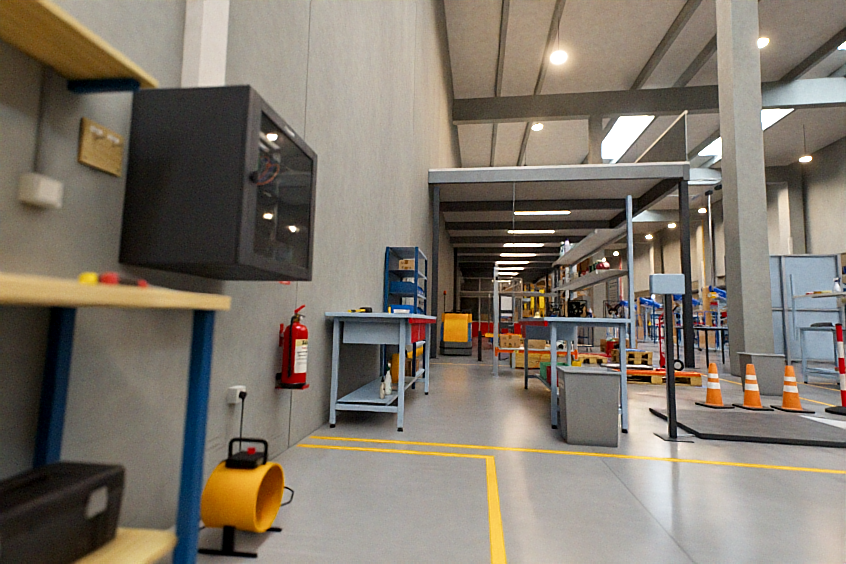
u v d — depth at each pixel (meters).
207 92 1.437
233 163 1.399
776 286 7.669
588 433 2.913
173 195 1.416
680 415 3.780
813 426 3.511
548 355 7.662
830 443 3.061
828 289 7.559
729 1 7.808
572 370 2.938
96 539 0.997
